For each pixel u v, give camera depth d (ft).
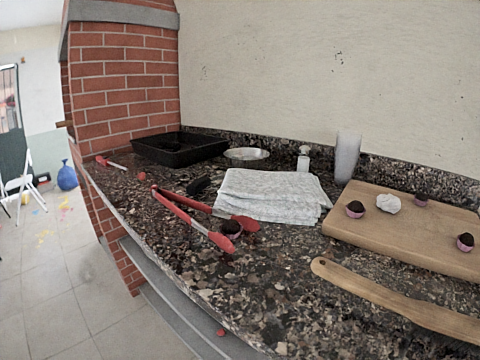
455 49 0.888
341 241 0.970
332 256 0.873
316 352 0.459
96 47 2.085
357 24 1.400
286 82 2.076
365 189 1.392
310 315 0.595
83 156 2.360
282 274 0.796
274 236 1.048
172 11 2.754
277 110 2.256
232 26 2.278
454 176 1.149
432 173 1.293
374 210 1.104
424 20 0.983
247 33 2.179
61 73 3.245
